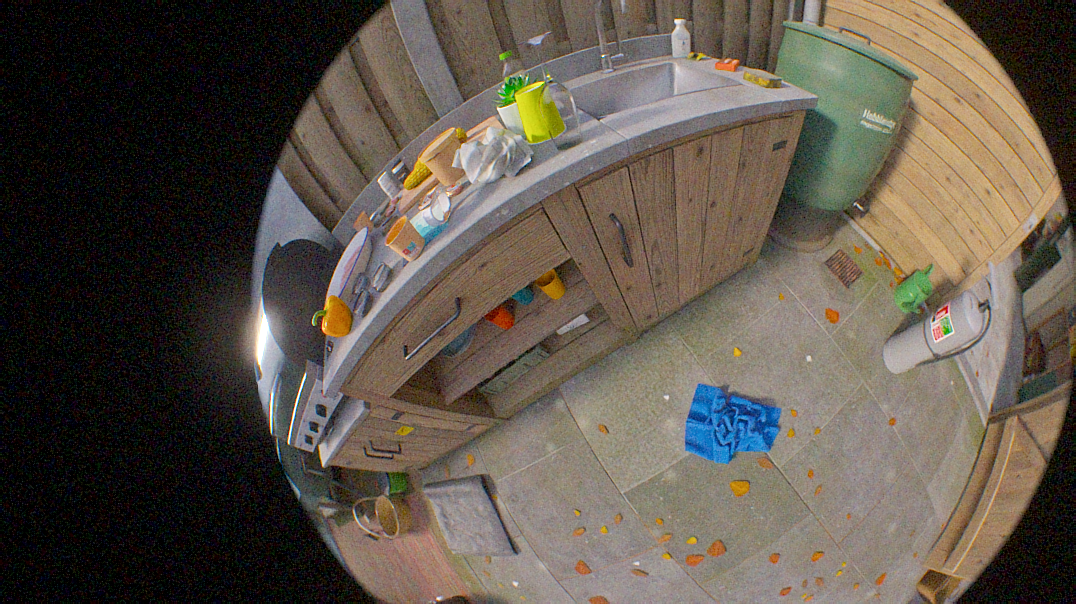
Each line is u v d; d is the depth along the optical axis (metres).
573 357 1.069
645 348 1.178
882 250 1.338
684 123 0.407
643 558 0.765
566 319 0.799
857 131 0.609
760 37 0.784
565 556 0.759
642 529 0.832
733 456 0.953
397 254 0.327
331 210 0.316
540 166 0.365
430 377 0.697
